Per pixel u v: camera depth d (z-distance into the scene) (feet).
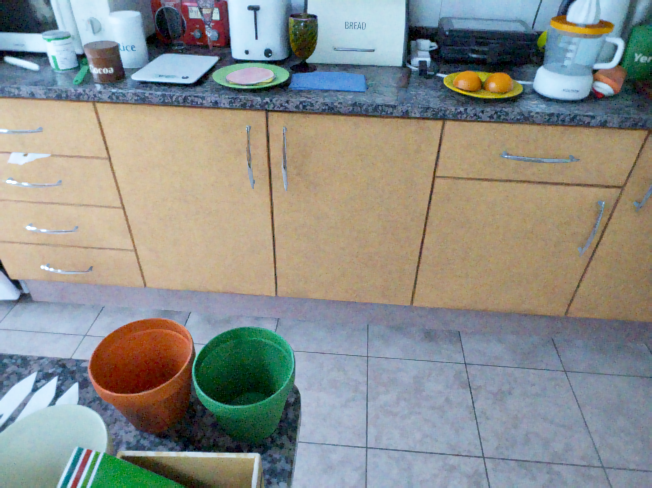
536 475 4.247
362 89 3.958
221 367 1.332
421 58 4.463
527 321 5.445
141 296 5.680
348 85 4.022
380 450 4.404
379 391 4.920
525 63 4.498
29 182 4.554
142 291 5.628
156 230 4.789
